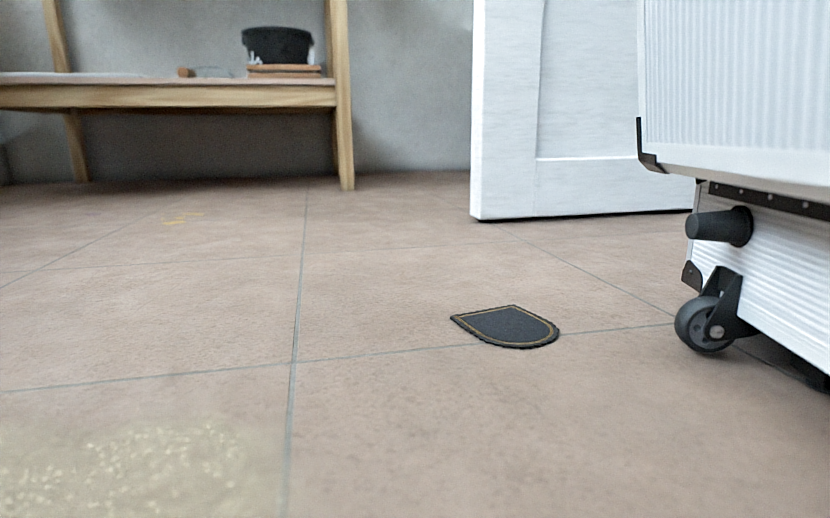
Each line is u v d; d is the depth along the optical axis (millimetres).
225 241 682
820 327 233
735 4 219
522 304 418
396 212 908
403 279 494
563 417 253
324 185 1399
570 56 752
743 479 206
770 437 234
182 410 264
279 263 562
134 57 1566
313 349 337
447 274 509
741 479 206
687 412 256
